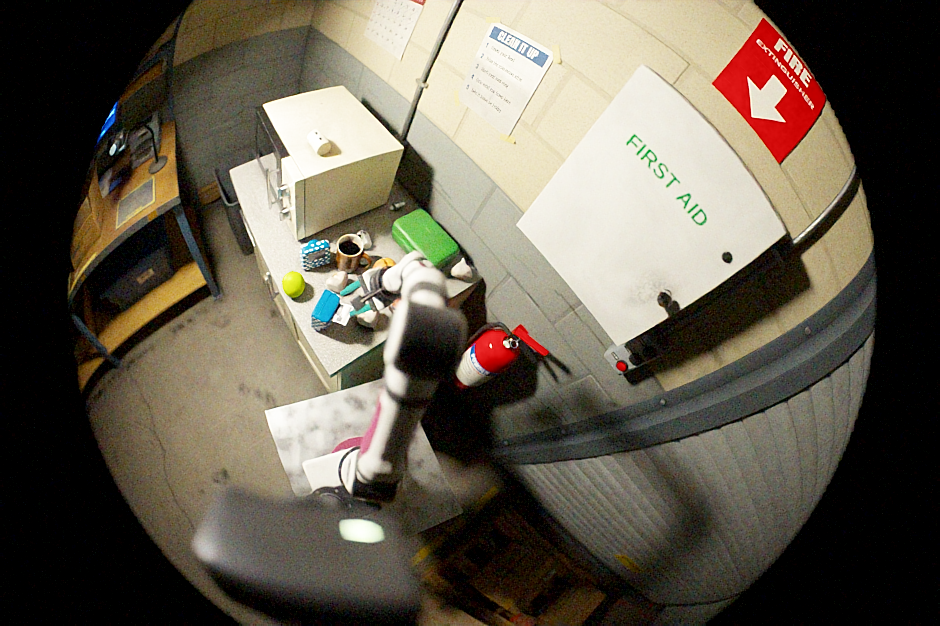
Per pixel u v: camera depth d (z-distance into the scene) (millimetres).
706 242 436
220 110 1178
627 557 1228
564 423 1185
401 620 66
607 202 546
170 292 1182
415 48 827
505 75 693
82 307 653
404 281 415
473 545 1319
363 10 862
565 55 565
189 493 888
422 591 82
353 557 89
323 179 772
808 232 330
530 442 1421
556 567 1097
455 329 298
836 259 293
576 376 1027
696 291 485
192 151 1217
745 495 577
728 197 373
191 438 1063
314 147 738
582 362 982
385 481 374
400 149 898
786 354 456
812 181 294
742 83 323
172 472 886
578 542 1548
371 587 75
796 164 313
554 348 1043
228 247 1648
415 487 706
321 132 754
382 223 1076
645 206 495
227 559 54
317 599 60
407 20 774
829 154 218
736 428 576
